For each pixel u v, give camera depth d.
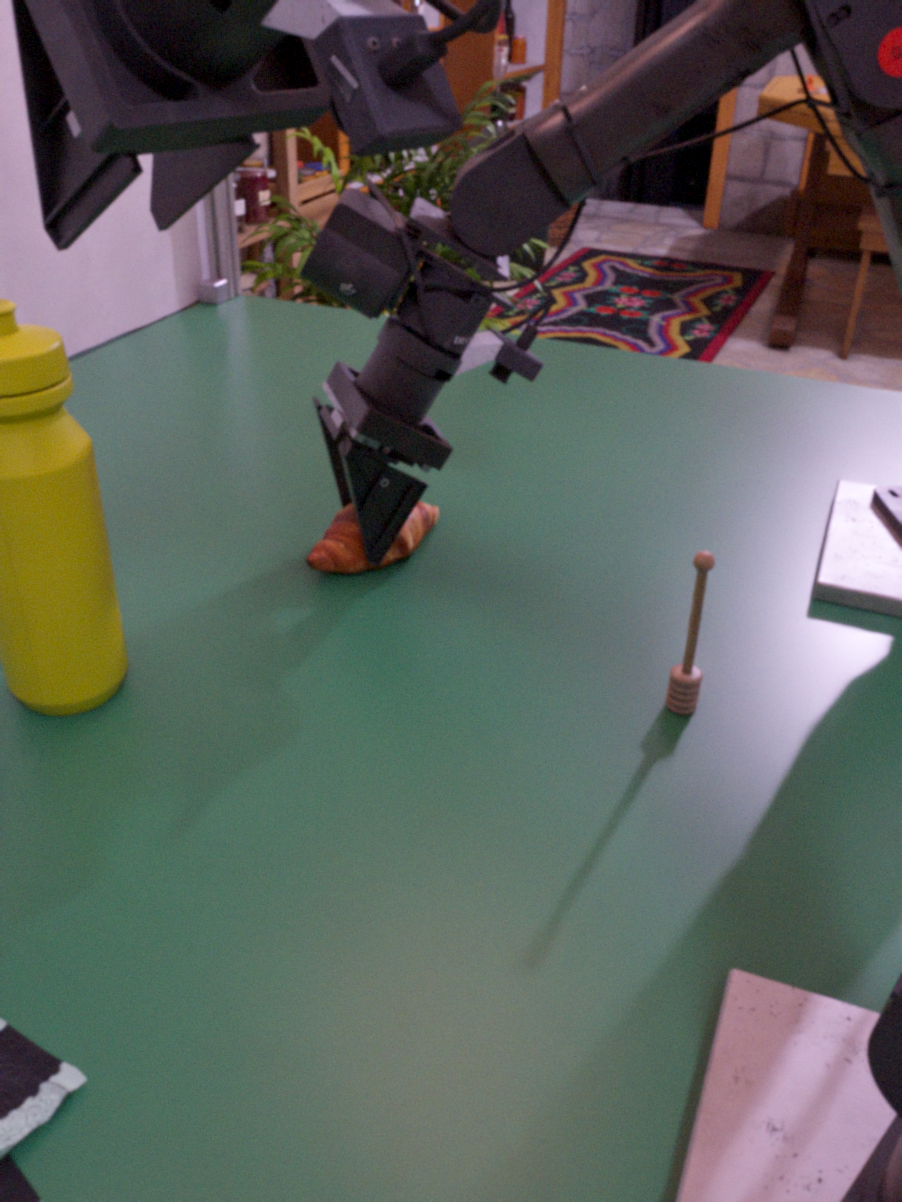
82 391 1.106
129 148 0.353
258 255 3.357
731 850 0.560
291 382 1.141
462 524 0.869
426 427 0.767
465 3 4.194
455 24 0.283
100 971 0.485
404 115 0.307
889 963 0.498
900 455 1.013
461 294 0.713
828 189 4.450
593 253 4.547
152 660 0.696
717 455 1.001
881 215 0.700
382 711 0.655
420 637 0.726
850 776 0.613
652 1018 0.470
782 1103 0.418
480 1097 0.436
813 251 4.592
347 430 0.729
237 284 1.407
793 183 4.847
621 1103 0.435
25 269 1.102
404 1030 0.462
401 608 0.757
